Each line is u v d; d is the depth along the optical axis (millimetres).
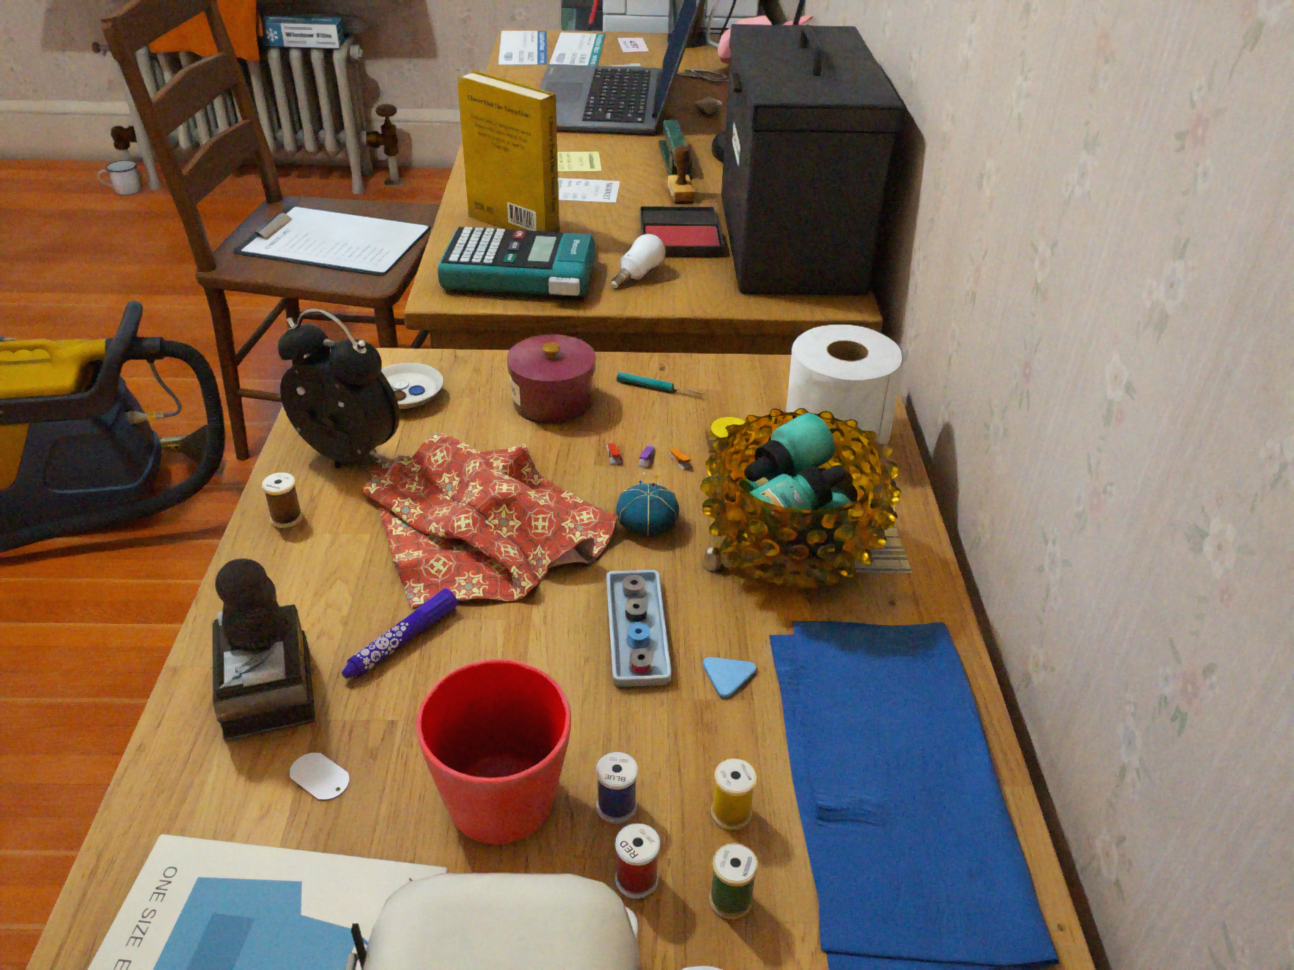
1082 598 825
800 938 733
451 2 3301
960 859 781
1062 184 874
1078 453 836
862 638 948
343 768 831
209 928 722
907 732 870
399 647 922
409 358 1292
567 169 1711
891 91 1294
